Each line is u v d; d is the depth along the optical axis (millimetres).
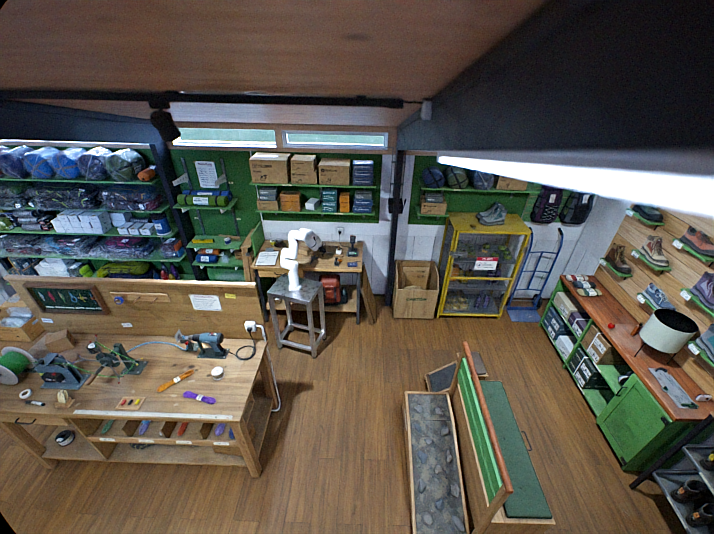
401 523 2343
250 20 617
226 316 2453
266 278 4096
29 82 1302
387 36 684
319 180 3257
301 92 1402
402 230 3894
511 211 3719
